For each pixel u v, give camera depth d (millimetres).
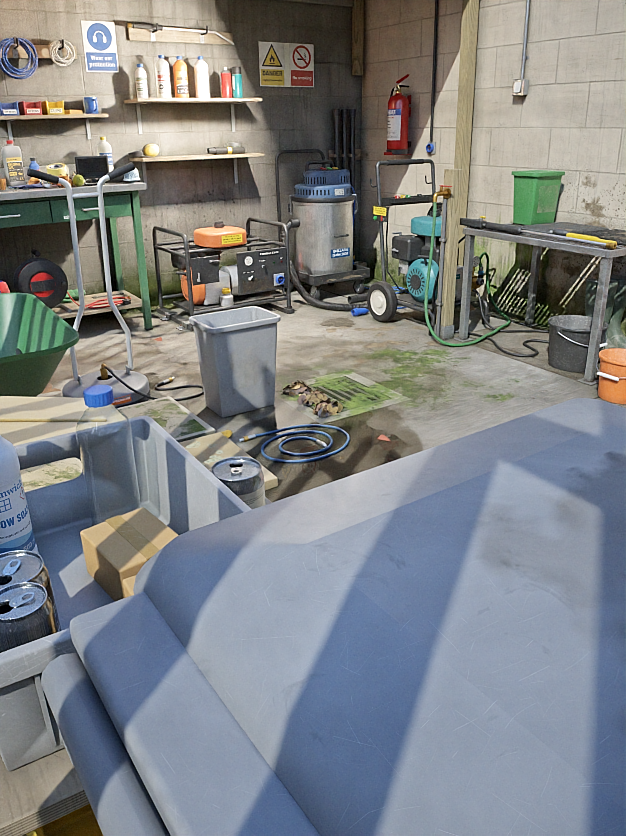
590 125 3491
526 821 236
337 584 360
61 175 3771
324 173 4475
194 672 335
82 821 1007
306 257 4667
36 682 522
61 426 1513
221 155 4275
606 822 231
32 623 537
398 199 4037
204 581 379
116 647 352
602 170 3496
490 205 4195
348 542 395
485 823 238
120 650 350
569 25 3447
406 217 4879
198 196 4551
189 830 257
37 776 549
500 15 3790
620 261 3534
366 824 247
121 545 753
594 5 3304
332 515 430
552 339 3302
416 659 308
